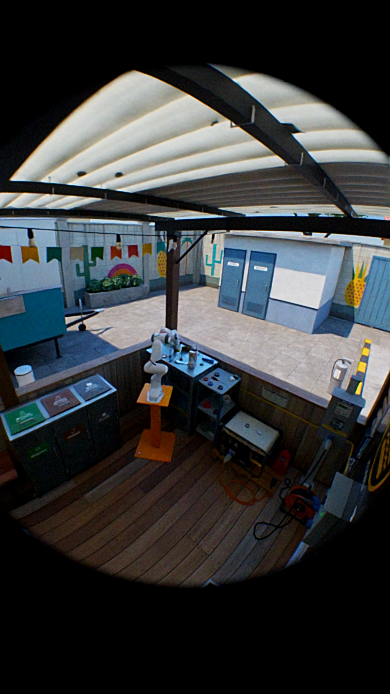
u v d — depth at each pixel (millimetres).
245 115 409
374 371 5018
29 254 1815
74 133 641
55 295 4067
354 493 1216
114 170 1071
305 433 2409
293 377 4425
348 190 1114
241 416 2675
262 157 800
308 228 1940
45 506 1980
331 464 2264
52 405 2102
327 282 6265
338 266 7069
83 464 2354
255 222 2255
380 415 1720
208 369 2860
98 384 2461
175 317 3492
